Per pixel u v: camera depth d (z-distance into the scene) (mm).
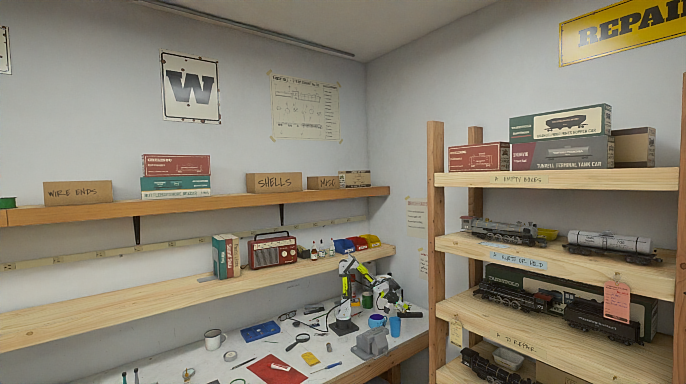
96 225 1481
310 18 1737
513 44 1554
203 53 1743
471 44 1734
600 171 955
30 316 1247
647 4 1159
